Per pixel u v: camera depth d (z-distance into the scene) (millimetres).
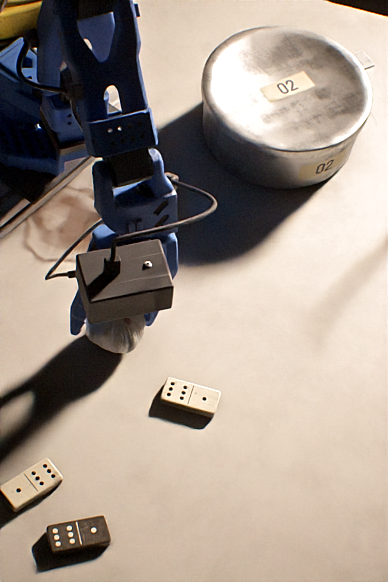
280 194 1335
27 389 1187
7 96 1263
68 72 1172
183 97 1394
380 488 1164
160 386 1201
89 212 1300
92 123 1080
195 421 1184
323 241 1307
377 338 1250
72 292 1248
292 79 1333
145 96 1098
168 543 1118
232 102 1309
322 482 1163
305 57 1352
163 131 1366
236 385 1208
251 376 1215
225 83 1322
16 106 1265
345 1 2586
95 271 1059
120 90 1099
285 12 1477
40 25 1126
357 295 1275
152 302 1066
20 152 1270
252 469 1163
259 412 1195
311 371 1224
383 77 1436
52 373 1198
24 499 1119
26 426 1166
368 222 1325
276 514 1142
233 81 1325
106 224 1119
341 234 1314
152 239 1145
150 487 1145
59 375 1198
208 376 1211
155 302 1068
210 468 1160
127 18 1080
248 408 1196
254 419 1191
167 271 1063
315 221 1320
